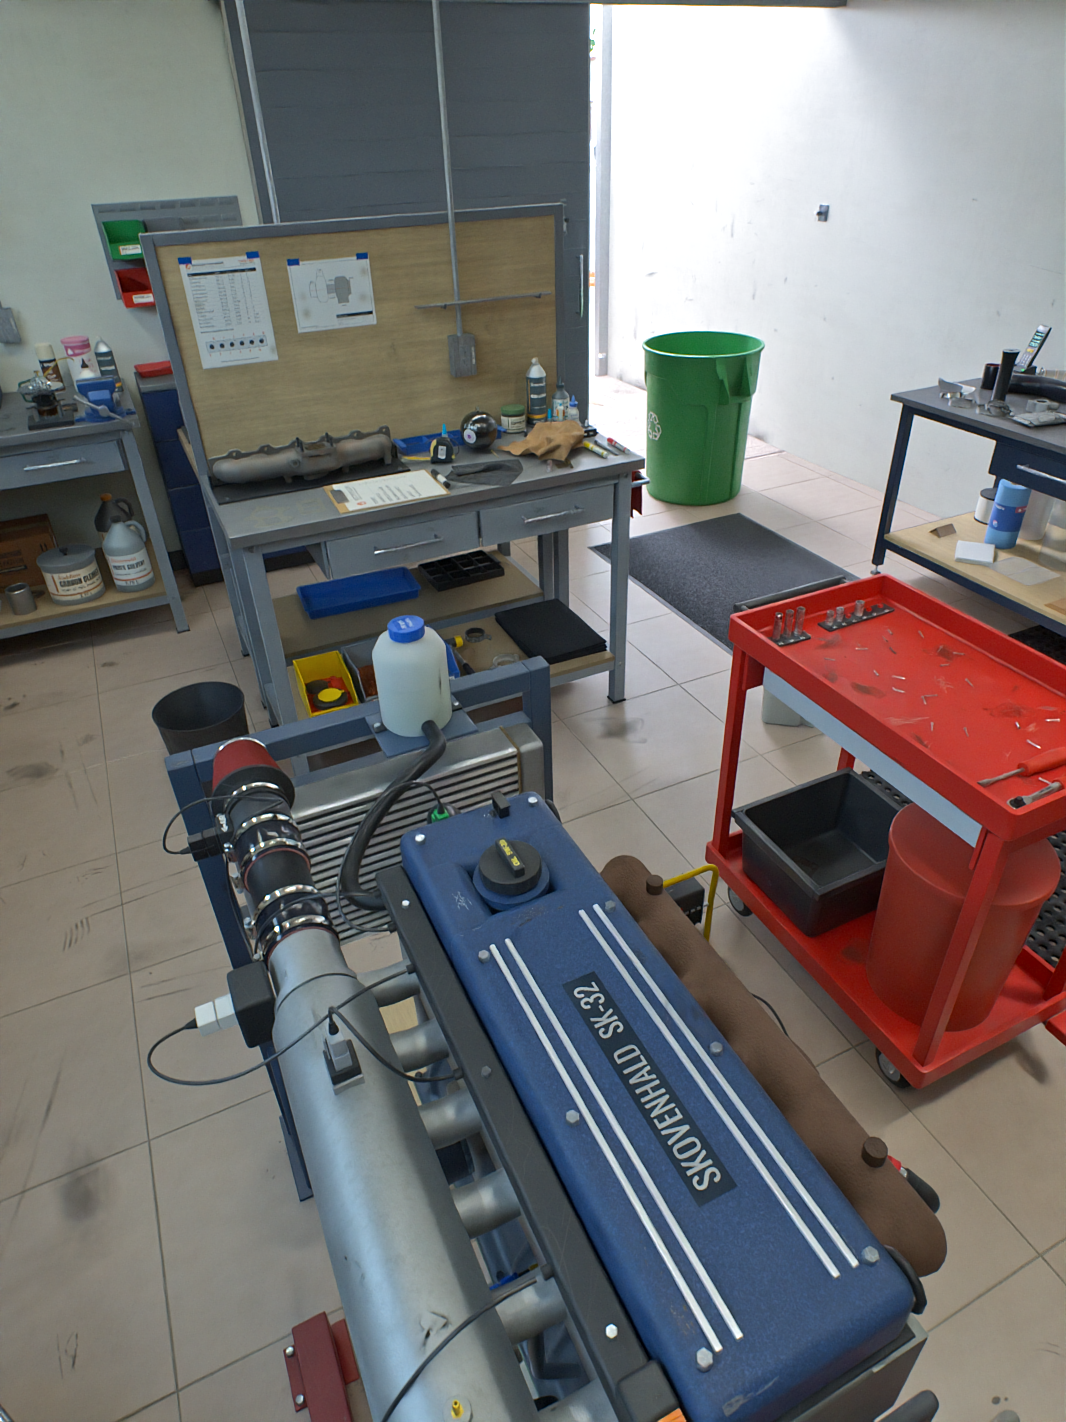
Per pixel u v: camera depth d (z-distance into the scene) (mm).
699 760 2904
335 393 2735
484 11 3619
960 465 4346
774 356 5340
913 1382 1478
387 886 957
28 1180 1805
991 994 1823
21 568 3638
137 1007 2152
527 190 4037
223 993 2179
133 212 3481
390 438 2720
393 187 3793
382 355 2740
